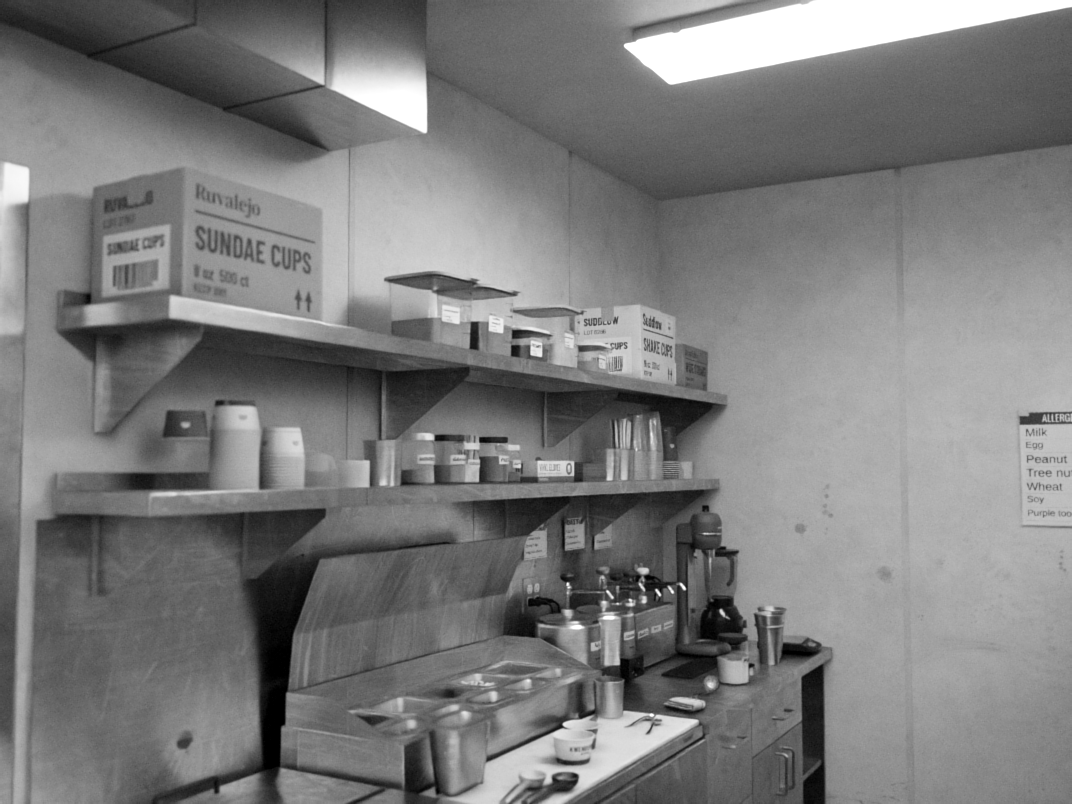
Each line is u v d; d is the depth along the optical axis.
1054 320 3.729
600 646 3.214
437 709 2.530
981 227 3.865
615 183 4.134
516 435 3.413
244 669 2.332
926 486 3.916
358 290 2.735
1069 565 3.668
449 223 3.112
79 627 1.972
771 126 3.534
